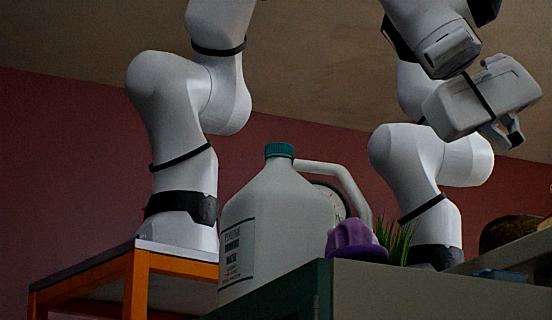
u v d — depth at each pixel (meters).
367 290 1.702
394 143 2.717
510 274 1.855
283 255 1.994
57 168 5.442
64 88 5.549
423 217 2.699
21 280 5.257
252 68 5.433
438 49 1.990
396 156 2.716
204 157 2.428
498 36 5.097
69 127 5.510
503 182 6.283
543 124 5.936
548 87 5.546
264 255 1.987
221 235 2.082
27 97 5.475
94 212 5.452
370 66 5.387
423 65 2.066
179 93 2.423
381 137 2.730
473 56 2.053
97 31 5.137
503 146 2.028
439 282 1.747
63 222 5.389
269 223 2.002
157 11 4.963
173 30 5.113
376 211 5.971
